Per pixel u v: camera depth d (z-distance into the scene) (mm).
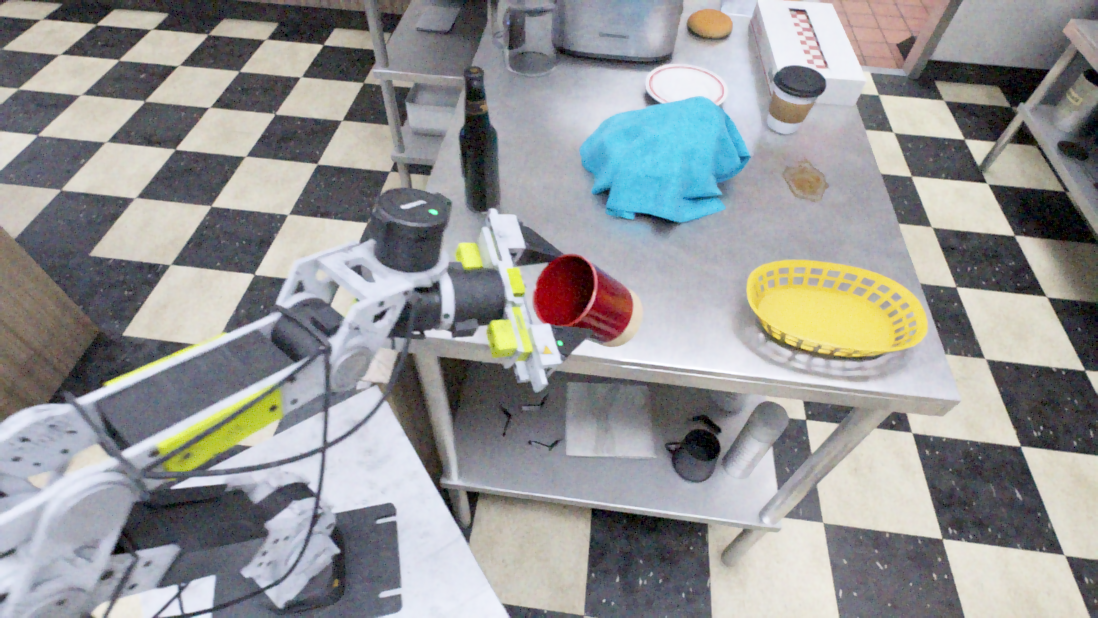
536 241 636
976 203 2358
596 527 1538
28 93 2679
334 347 453
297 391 452
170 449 376
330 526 610
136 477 351
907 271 895
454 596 690
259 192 2304
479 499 1577
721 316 834
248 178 2353
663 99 1137
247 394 413
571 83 1193
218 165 2398
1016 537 1546
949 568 1495
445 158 1037
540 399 1404
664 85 1183
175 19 3123
